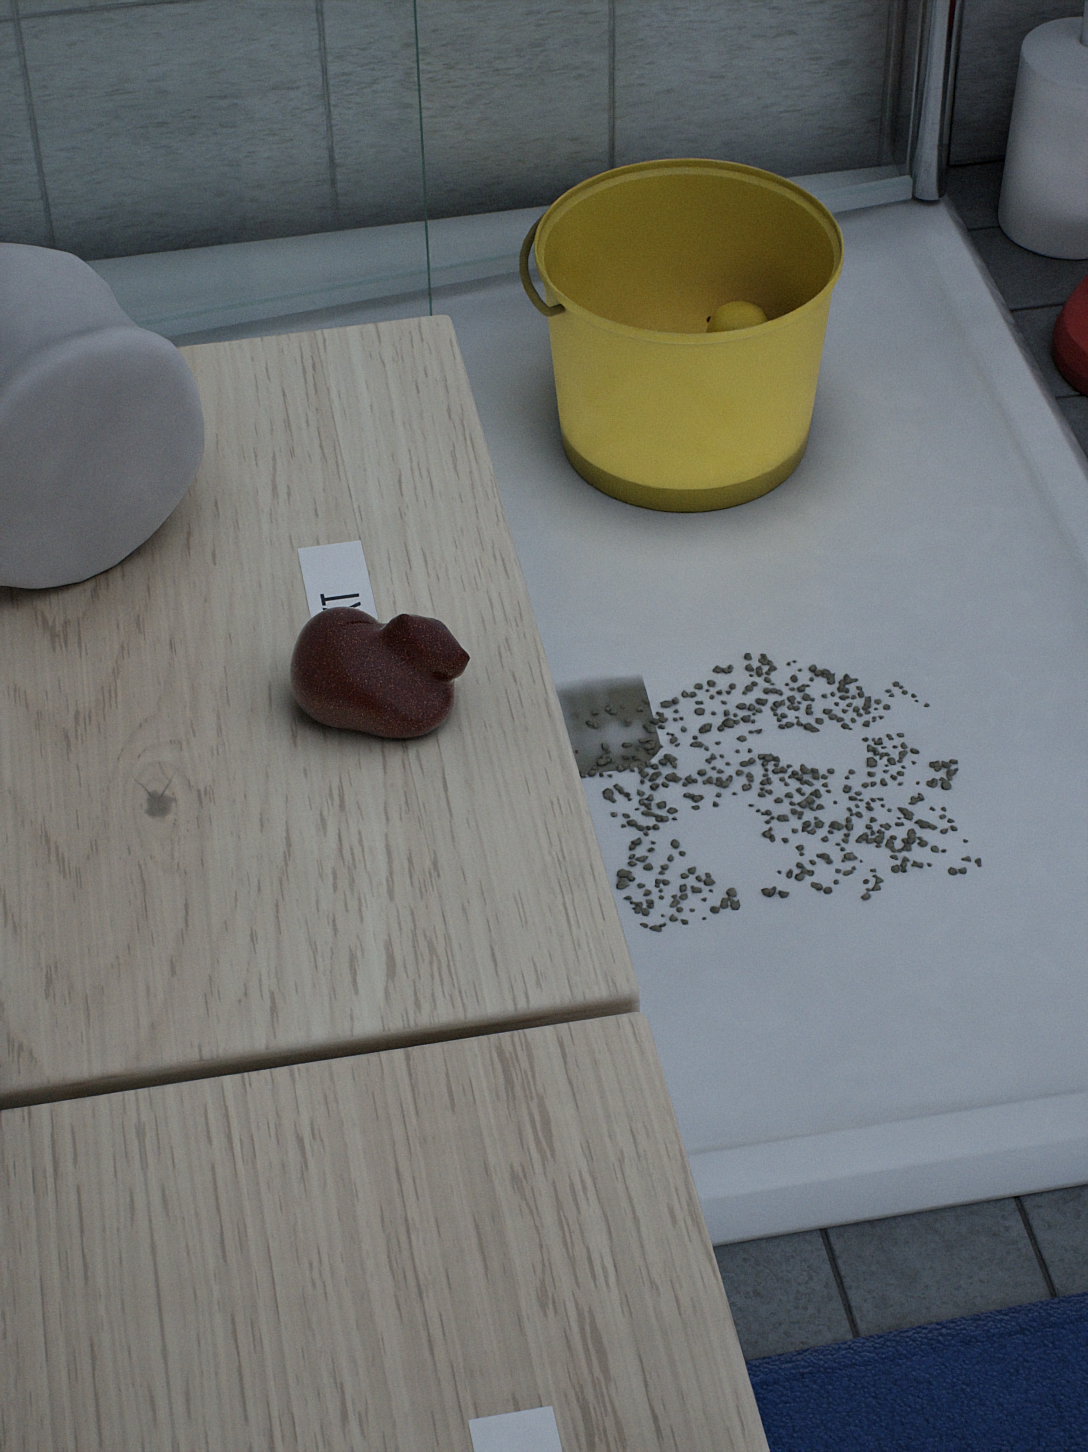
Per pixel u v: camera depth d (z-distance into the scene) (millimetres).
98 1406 603
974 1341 1356
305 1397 604
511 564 798
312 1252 631
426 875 712
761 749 1643
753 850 1585
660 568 1759
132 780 738
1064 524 1767
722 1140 1438
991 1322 1364
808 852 1583
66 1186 645
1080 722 1654
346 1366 609
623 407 1743
